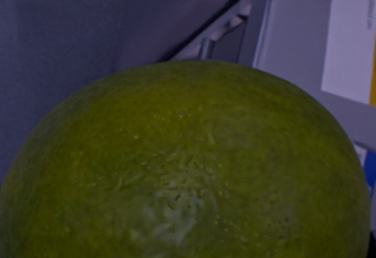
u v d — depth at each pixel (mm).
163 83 92
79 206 81
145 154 81
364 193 92
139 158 81
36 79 1197
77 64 1229
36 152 95
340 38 350
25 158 98
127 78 98
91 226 79
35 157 94
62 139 90
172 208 76
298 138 85
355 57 352
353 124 349
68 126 91
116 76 101
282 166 81
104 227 78
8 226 91
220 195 77
